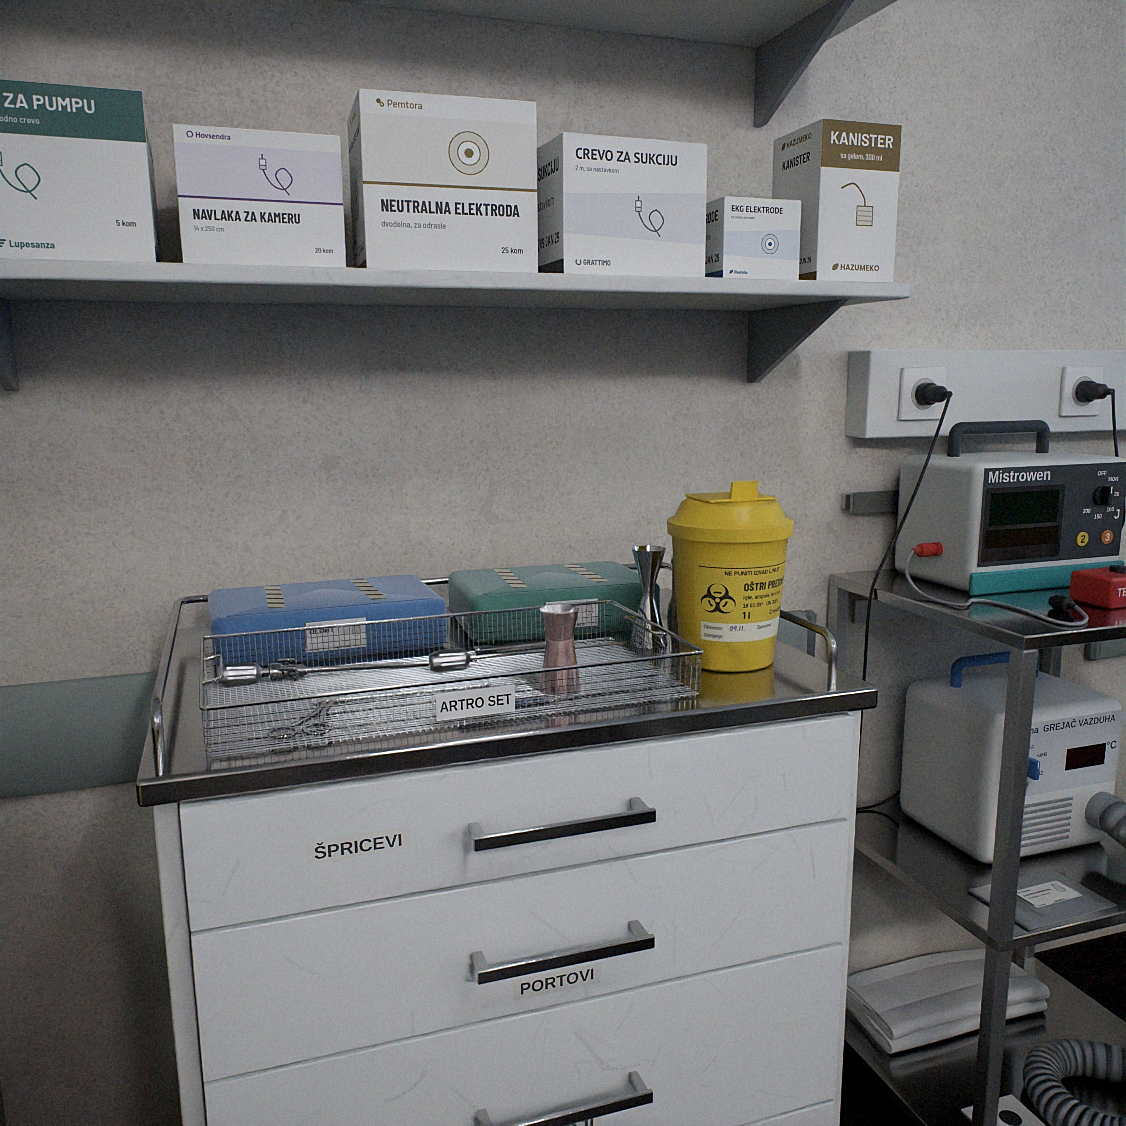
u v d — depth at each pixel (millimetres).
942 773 1585
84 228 991
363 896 871
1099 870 1514
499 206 1118
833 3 1264
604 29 1365
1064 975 2012
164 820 820
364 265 1104
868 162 1261
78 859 1344
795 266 1253
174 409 1282
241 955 844
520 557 1473
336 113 1281
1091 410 1688
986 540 1468
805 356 1568
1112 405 1620
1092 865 1529
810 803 1012
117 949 1383
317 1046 882
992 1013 1350
